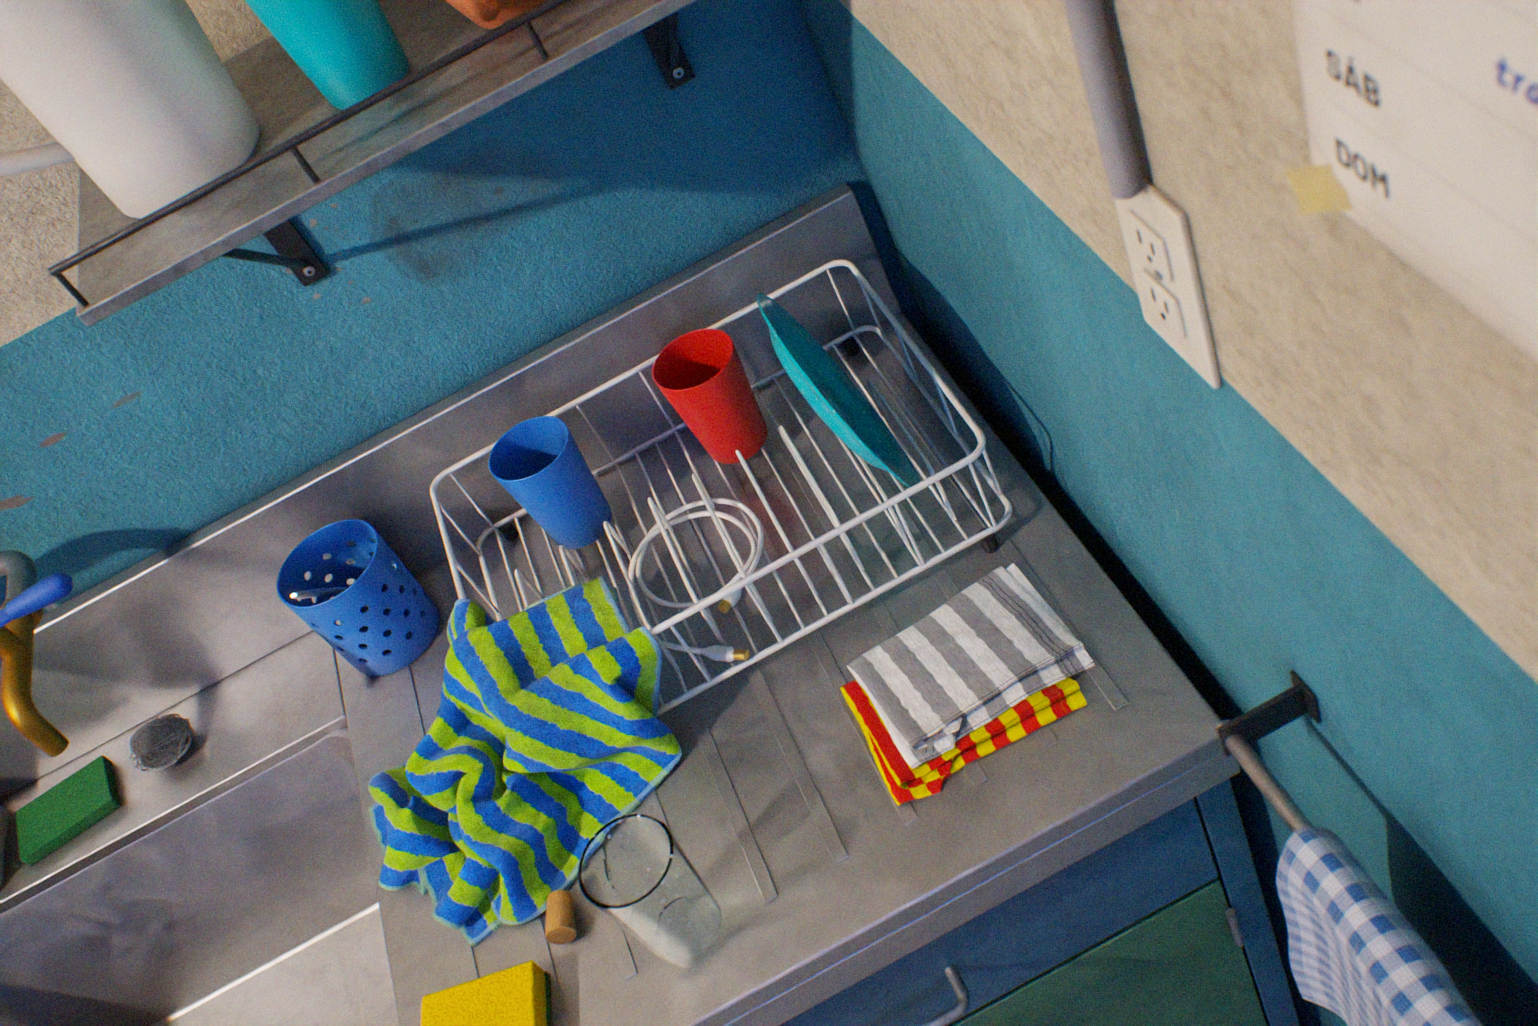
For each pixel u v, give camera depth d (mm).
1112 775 1080
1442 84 422
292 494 1388
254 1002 1547
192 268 960
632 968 1111
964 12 832
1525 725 613
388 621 1373
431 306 1343
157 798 1413
